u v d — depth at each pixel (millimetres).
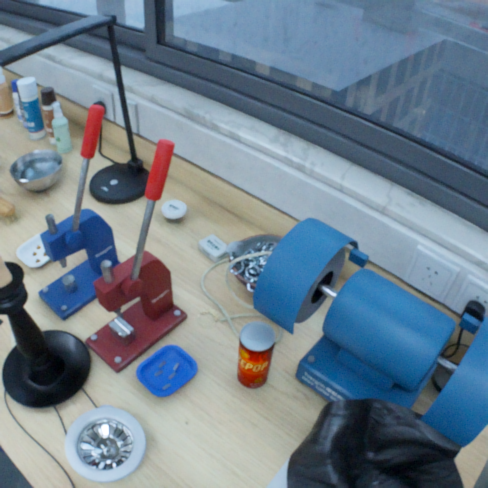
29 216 1039
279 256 662
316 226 691
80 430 622
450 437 562
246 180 980
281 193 930
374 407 660
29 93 1177
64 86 1290
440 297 777
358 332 627
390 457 661
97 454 617
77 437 615
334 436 624
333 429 628
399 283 839
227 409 723
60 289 865
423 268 772
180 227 1028
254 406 729
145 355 789
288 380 766
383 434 646
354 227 847
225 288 907
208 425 702
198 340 817
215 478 639
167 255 965
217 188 1058
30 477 615
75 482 618
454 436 553
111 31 863
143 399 728
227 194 1046
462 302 748
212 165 1029
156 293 782
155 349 799
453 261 731
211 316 857
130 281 691
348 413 637
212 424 703
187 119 1022
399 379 612
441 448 603
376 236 822
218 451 671
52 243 753
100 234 836
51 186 1124
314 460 621
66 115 1371
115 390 737
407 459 658
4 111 1367
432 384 761
